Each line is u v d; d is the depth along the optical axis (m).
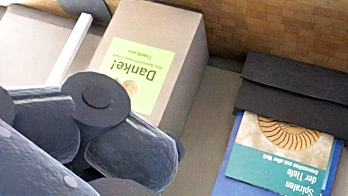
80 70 2.280
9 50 2.406
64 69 2.164
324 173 1.795
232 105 2.066
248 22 1.800
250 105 1.930
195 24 1.794
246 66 1.964
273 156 1.856
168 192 1.938
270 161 1.850
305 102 1.897
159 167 0.084
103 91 0.088
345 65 1.832
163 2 1.891
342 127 1.826
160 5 1.862
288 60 1.945
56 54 2.346
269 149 1.870
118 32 1.836
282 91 1.935
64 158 0.083
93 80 0.090
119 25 1.851
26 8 2.509
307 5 1.553
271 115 1.896
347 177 1.848
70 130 0.081
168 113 1.719
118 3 2.064
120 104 0.088
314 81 1.884
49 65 2.323
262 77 1.929
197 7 1.837
